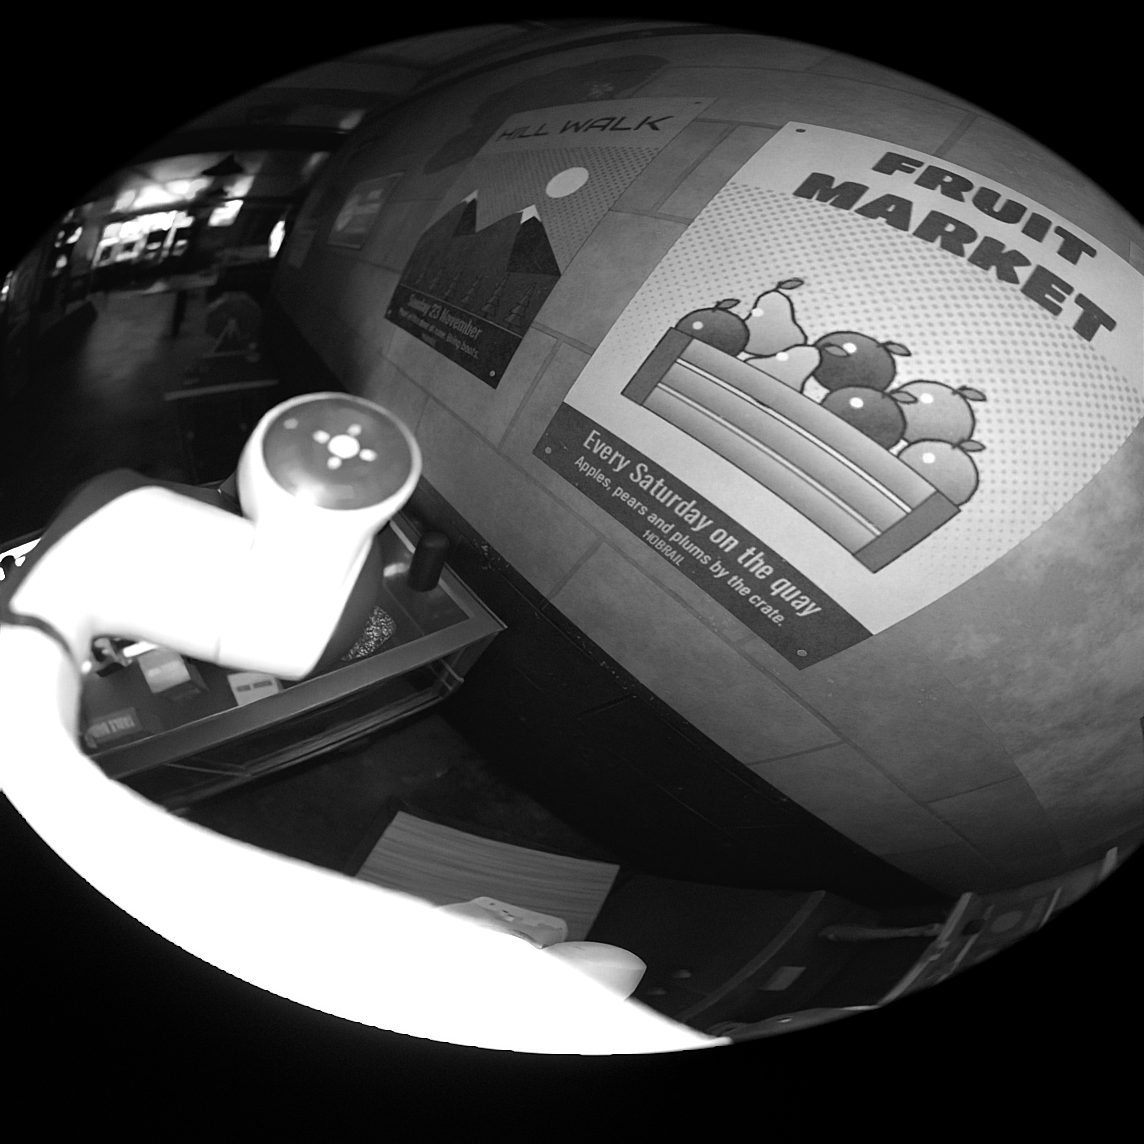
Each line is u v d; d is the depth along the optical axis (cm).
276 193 306.9
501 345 44.6
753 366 28.8
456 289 45.9
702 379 32.0
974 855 20.3
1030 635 20.1
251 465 11.8
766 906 41.2
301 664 14.8
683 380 33.1
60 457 89.5
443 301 48.4
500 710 84.2
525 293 39.3
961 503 22.5
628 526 42.8
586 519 46.3
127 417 136.6
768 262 23.5
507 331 43.2
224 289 362.2
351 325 70.1
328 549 14.3
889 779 30.9
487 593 65.9
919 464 23.8
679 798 56.5
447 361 52.2
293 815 67.3
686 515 38.1
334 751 72.2
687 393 33.4
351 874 51.6
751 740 42.3
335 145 97.0
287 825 63.0
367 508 14.5
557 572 52.7
